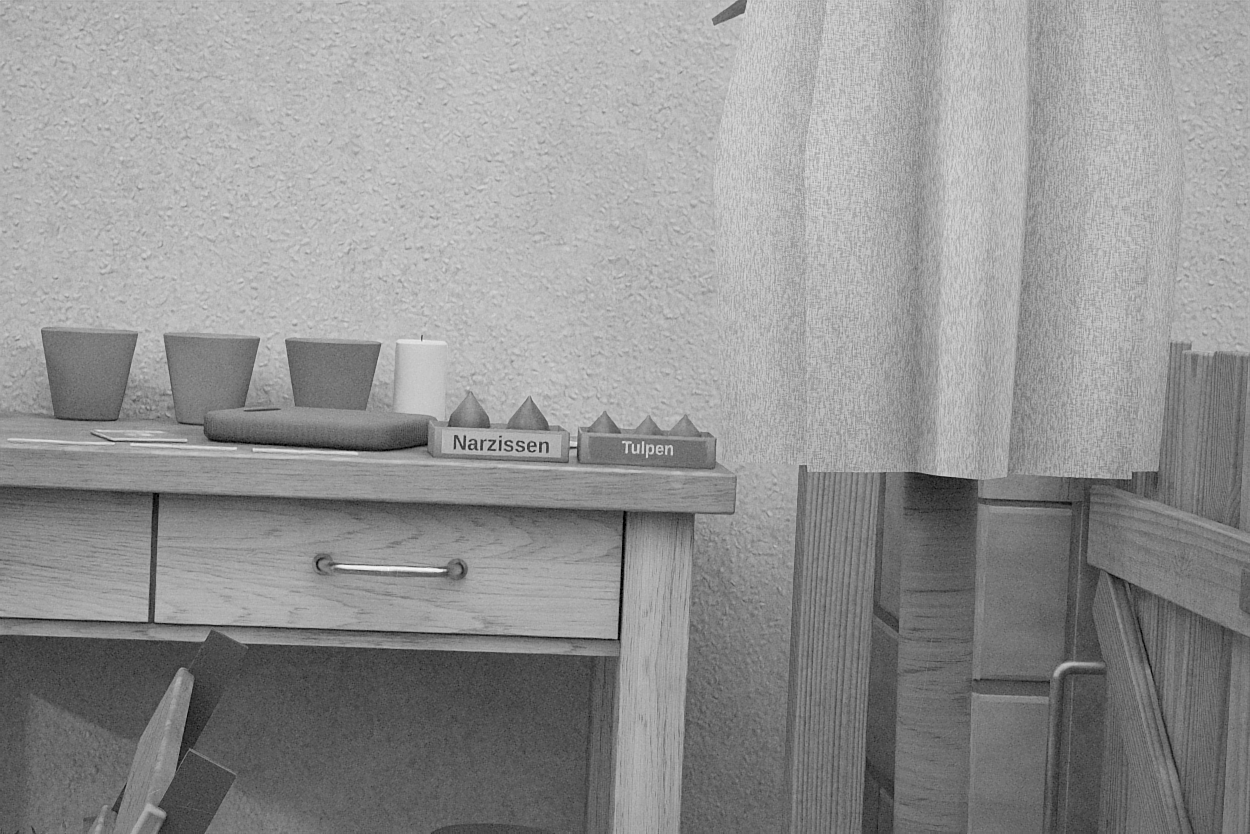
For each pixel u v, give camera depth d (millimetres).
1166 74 1567
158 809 1268
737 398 1554
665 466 3017
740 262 1549
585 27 3454
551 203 3461
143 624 2991
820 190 1475
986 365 1454
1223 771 2380
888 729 3260
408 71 3442
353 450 3051
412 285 3455
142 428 3242
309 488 2940
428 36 3442
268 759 3471
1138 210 1487
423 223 3452
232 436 3073
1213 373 2427
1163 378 1574
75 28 3413
